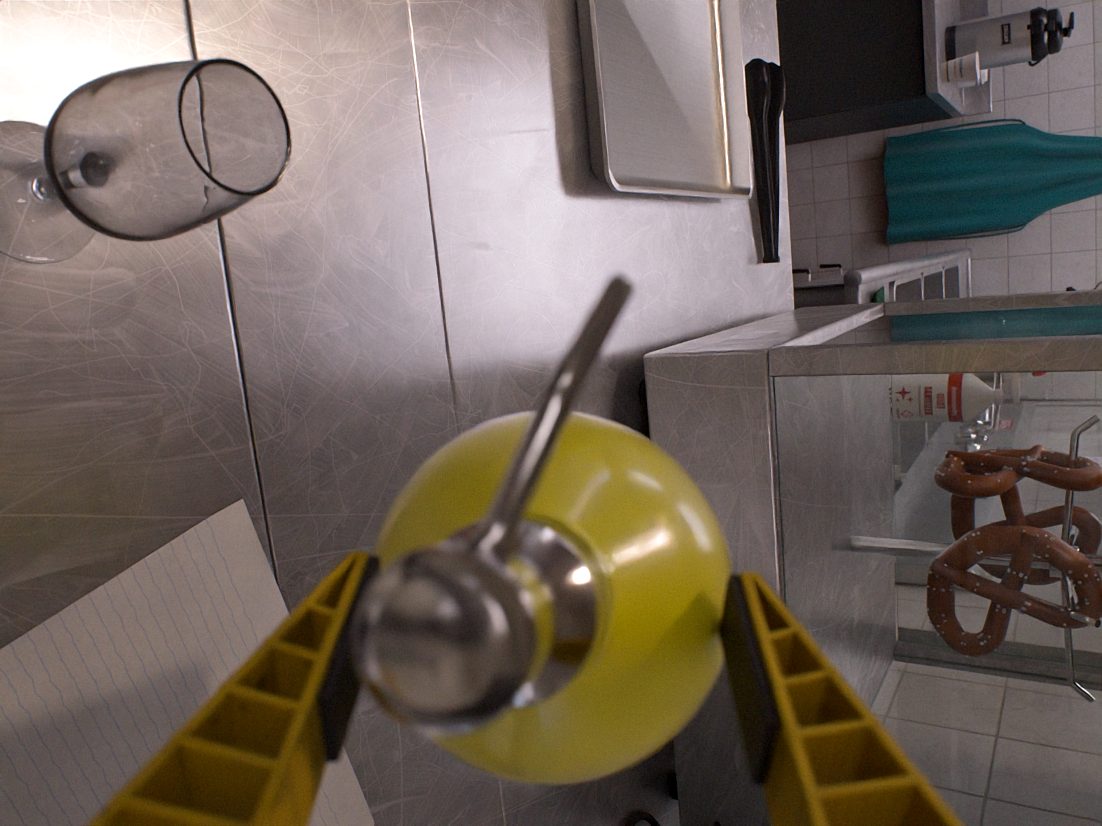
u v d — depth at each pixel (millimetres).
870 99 2804
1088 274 3127
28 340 314
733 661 130
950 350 574
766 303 1043
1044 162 3095
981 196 3233
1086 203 3086
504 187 574
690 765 760
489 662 77
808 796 97
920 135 3324
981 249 3312
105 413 340
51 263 321
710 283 887
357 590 130
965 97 3220
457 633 78
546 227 619
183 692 370
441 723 78
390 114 479
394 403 484
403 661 78
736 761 732
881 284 1838
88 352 334
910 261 2135
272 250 411
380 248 474
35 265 316
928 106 2926
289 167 419
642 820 760
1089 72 2999
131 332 349
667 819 807
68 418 327
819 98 2893
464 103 536
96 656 336
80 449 331
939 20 2695
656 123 773
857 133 3469
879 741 106
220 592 386
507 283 578
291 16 418
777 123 1006
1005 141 3139
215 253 383
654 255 773
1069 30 2610
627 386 729
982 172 3215
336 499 447
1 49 304
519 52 588
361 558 136
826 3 2819
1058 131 3090
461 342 536
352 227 456
